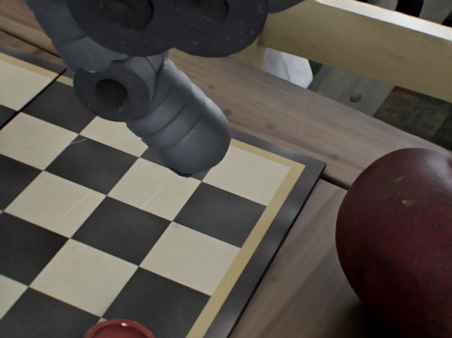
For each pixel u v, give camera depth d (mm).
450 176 392
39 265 410
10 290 397
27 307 391
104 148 479
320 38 747
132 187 459
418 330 379
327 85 1215
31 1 183
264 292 423
